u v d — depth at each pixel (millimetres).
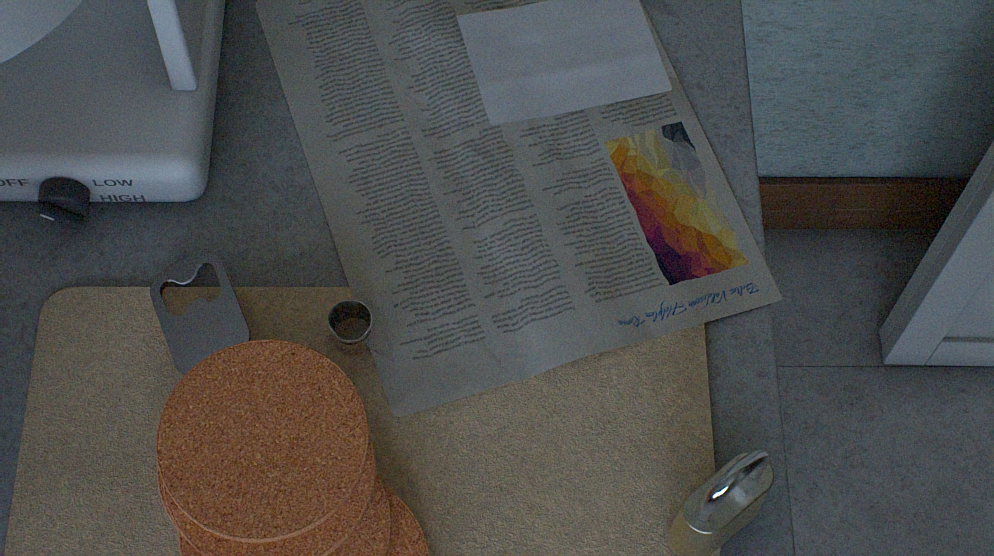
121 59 773
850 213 1596
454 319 752
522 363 742
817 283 1601
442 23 834
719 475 675
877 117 1443
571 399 735
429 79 820
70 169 747
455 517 706
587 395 736
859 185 1544
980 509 1489
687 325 754
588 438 726
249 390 692
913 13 1290
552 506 710
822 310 1587
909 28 1310
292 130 806
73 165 746
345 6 843
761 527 710
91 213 780
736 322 759
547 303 755
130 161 746
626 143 804
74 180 749
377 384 737
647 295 761
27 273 763
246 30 835
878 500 1491
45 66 770
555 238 773
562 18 840
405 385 736
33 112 757
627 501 712
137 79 767
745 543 706
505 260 768
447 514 707
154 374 737
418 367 740
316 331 749
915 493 1495
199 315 739
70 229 775
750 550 705
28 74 767
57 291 759
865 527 1478
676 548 694
